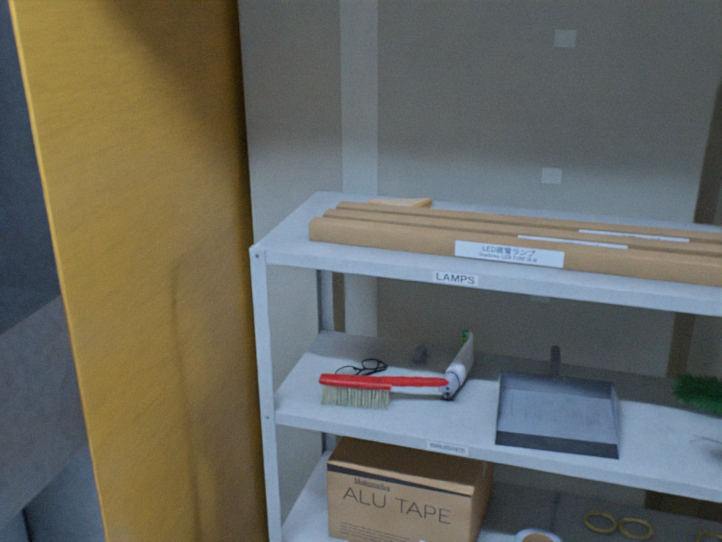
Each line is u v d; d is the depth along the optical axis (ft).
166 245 5.578
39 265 4.508
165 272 5.607
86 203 4.639
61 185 4.403
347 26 5.851
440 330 6.631
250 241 6.973
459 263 4.838
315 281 6.801
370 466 5.840
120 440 5.288
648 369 6.225
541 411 5.539
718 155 6.473
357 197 6.031
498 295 6.350
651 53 5.327
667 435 5.294
